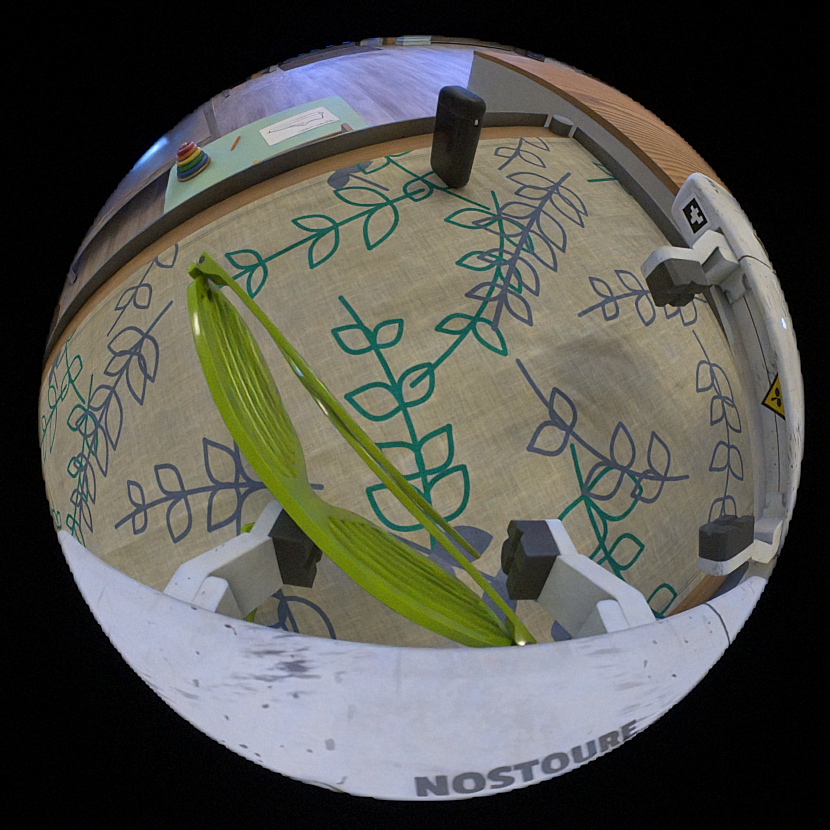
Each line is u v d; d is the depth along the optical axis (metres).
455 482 0.182
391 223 0.214
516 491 0.184
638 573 0.177
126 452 0.170
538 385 0.197
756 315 0.080
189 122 1.054
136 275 0.196
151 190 1.169
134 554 0.157
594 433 0.193
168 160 0.940
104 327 0.186
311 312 0.197
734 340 0.094
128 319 0.188
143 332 0.187
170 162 0.953
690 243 0.104
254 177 0.213
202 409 0.180
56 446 0.161
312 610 0.163
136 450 0.171
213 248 0.203
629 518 0.184
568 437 0.192
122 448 0.171
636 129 0.332
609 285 0.217
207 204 0.210
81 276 1.041
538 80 0.355
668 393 0.203
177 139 0.995
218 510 0.170
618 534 0.182
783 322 0.063
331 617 0.163
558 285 0.213
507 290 0.208
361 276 0.204
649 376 0.205
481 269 0.210
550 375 0.199
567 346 0.203
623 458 0.192
